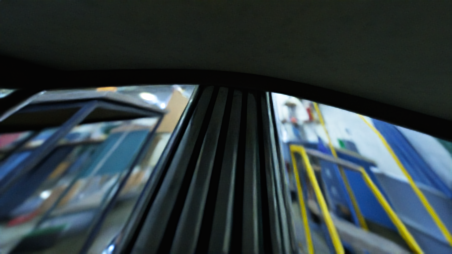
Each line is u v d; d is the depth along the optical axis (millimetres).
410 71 225
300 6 146
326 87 337
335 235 890
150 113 1634
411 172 1905
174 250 196
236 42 224
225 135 277
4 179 877
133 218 219
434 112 325
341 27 167
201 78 323
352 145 2441
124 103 1284
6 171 3549
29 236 2199
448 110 305
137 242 200
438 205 1493
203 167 234
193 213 210
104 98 1117
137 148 2723
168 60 301
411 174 1910
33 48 264
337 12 149
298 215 3152
